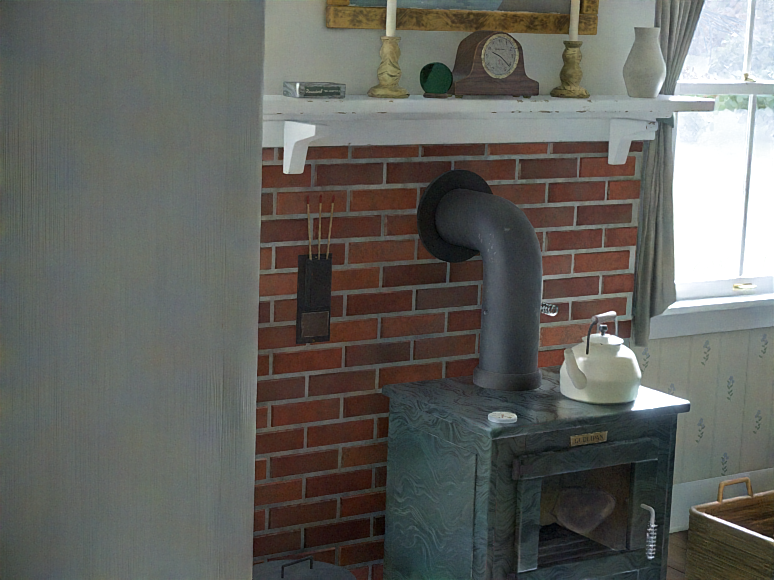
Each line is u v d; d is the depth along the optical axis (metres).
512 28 4.241
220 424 0.578
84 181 0.534
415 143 4.151
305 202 4.030
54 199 0.530
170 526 0.574
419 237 4.244
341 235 4.103
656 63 4.385
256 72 0.569
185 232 0.557
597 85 4.467
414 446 3.984
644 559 4.016
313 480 4.184
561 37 4.371
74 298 0.539
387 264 4.203
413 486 4.000
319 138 3.870
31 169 0.524
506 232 4.029
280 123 3.927
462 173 4.260
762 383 5.477
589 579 3.926
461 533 3.836
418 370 4.307
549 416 3.814
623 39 4.490
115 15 0.530
